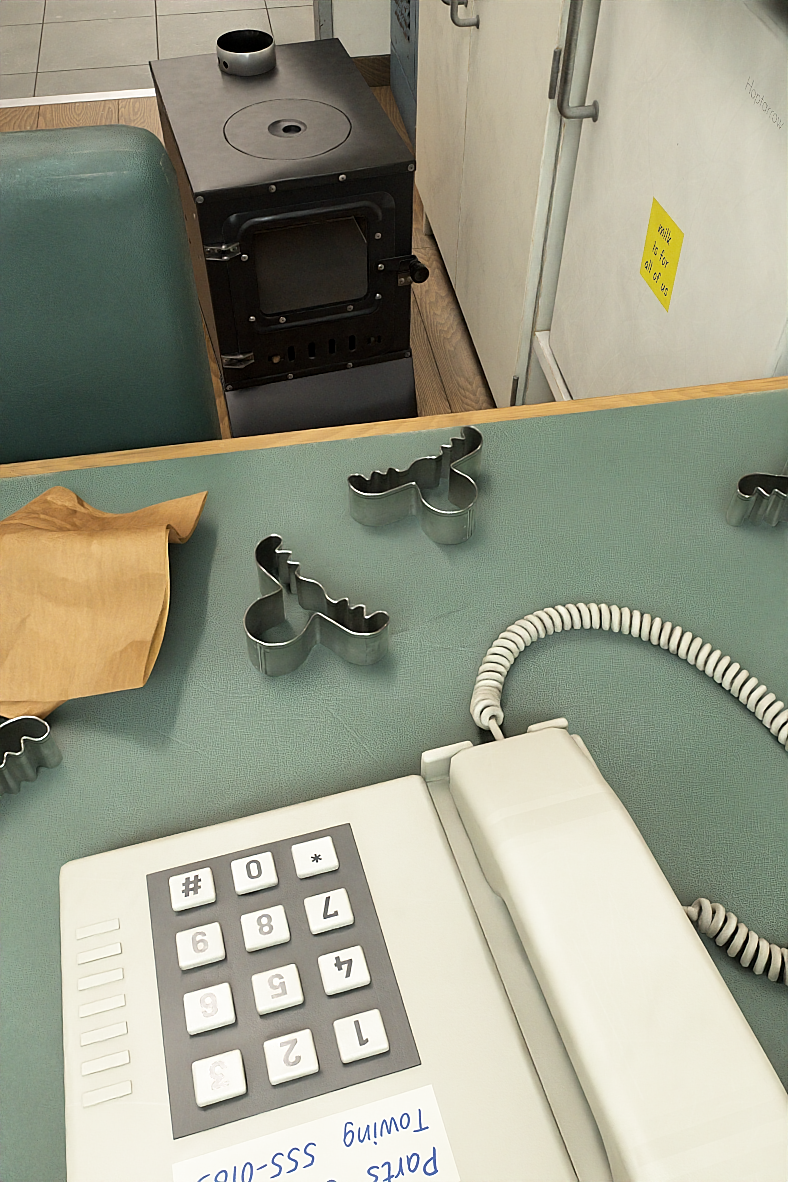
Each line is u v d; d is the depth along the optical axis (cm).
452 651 43.3
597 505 49.0
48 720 41.1
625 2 90.3
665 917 28.9
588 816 31.7
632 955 28.0
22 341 49.4
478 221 146.2
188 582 45.8
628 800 38.8
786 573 46.2
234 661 43.0
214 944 31.3
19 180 43.5
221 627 44.2
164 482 50.0
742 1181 23.9
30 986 34.3
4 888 36.5
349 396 156.9
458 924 31.9
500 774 34.1
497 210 135.0
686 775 39.5
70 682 40.4
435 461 48.1
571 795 32.6
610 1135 25.2
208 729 40.8
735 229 75.9
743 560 46.7
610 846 30.8
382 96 237.9
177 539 42.7
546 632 43.5
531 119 115.2
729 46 73.2
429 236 199.1
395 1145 27.0
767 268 72.0
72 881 33.8
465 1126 27.3
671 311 89.2
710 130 77.7
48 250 45.9
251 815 35.7
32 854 37.4
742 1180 23.9
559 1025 27.9
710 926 34.4
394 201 135.5
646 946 28.2
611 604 45.0
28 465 50.9
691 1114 24.8
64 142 43.9
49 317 48.6
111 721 41.1
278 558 44.4
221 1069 28.3
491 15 125.7
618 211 98.3
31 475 50.3
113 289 47.9
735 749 40.3
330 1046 29.1
